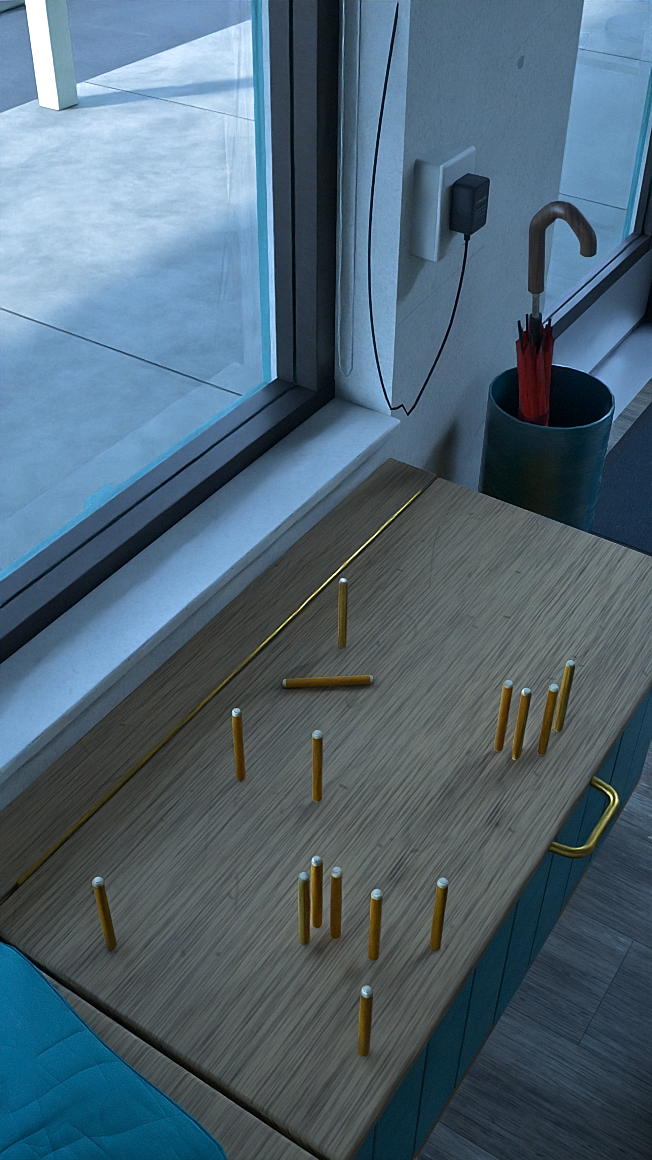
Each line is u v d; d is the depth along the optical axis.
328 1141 0.893
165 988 0.994
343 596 1.268
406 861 1.097
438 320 1.594
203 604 1.335
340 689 1.271
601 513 2.263
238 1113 0.910
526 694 1.131
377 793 1.160
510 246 1.714
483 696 1.264
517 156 1.618
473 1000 1.203
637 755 1.567
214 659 1.306
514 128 1.576
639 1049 1.421
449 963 1.014
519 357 1.597
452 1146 1.329
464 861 1.098
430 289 1.538
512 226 1.693
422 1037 0.961
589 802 1.366
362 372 1.563
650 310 2.847
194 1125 0.855
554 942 1.538
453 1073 1.267
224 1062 0.942
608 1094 1.377
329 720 1.236
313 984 0.998
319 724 1.231
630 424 2.519
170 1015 0.974
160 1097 0.867
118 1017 0.976
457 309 1.635
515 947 1.300
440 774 1.180
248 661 1.303
